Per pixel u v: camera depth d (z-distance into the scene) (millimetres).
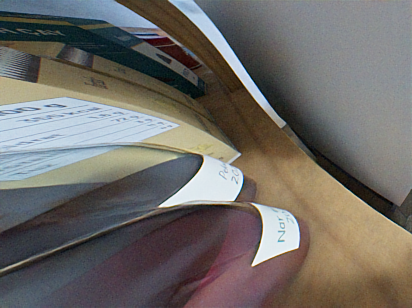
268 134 241
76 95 101
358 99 198
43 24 201
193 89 298
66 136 103
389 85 148
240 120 262
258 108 296
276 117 1865
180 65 308
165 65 261
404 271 110
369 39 126
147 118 119
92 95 103
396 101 157
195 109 211
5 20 193
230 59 1188
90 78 127
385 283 104
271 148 218
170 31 227
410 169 254
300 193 167
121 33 253
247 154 203
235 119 263
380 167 345
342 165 685
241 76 1326
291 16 168
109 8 735
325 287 102
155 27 816
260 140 228
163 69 258
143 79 187
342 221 145
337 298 98
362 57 144
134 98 125
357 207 159
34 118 97
